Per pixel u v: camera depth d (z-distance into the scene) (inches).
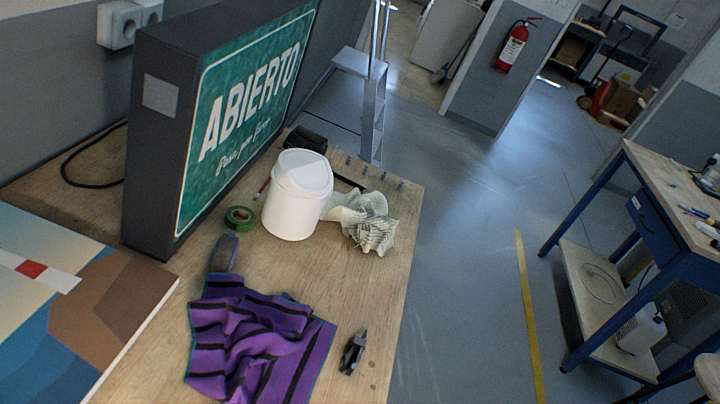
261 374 27.39
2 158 31.21
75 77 34.87
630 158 90.03
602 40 293.67
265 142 45.89
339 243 39.83
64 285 26.70
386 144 133.08
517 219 125.74
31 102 31.62
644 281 123.92
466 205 121.64
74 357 23.73
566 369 83.74
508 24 147.68
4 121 30.03
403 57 209.32
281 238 37.55
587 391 83.01
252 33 29.17
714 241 65.08
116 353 24.69
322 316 32.83
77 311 25.74
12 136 31.25
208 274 31.63
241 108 33.64
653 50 312.79
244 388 26.25
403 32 246.92
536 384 79.91
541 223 129.01
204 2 49.56
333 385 28.77
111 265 28.93
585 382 84.69
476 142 159.44
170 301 29.32
